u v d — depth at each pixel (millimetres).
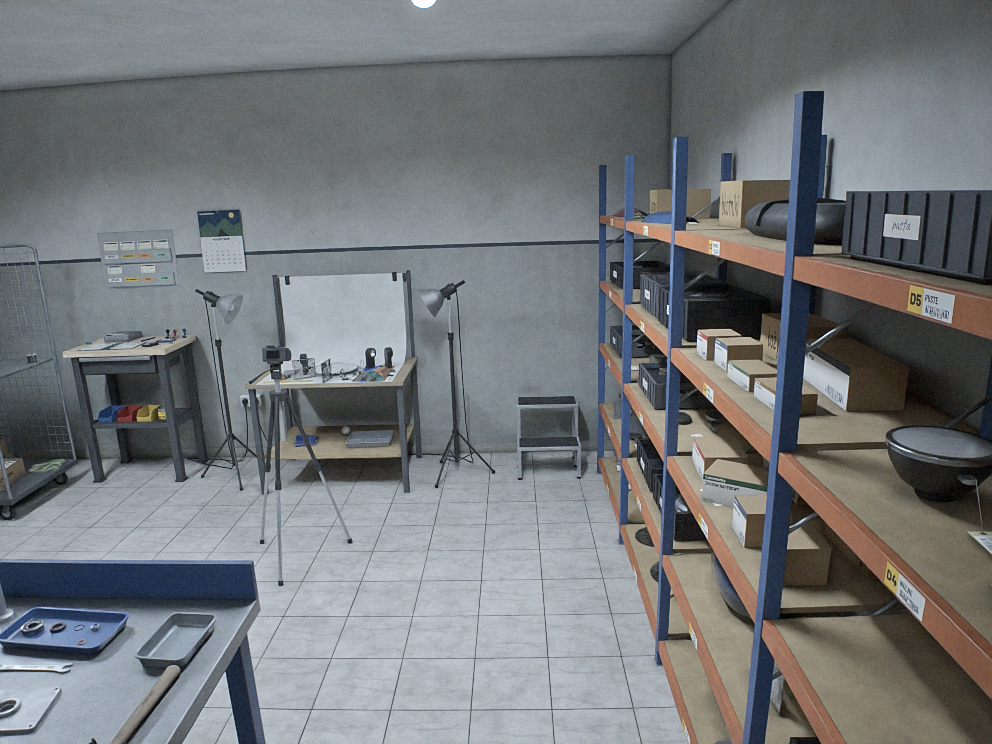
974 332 772
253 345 4892
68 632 1508
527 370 4885
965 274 877
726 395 1793
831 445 1430
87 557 3664
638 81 4364
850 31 2020
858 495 1178
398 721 2443
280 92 4440
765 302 2406
